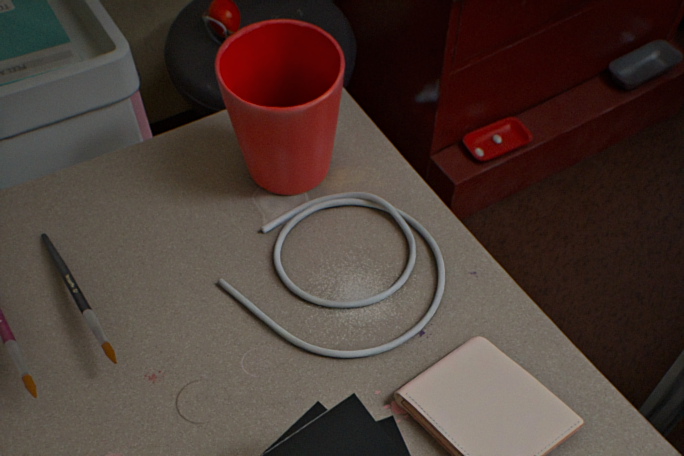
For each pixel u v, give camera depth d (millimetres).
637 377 1465
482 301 600
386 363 572
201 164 683
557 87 1672
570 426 524
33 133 707
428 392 541
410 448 534
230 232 643
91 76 690
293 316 596
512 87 1593
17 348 560
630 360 1486
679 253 1616
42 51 727
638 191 1708
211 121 711
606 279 1589
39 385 567
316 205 647
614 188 1715
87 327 594
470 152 1594
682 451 1383
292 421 547
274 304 603
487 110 1605
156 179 674
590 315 1543
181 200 662
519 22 1460
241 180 673
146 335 589
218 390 562
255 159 630
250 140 610
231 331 590
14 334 591
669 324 1526
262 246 634
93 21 738
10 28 742
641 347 1500
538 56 1566
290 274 618
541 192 1718
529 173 1684
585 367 565
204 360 576
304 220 648
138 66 1593
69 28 752
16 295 611
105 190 668
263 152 615
